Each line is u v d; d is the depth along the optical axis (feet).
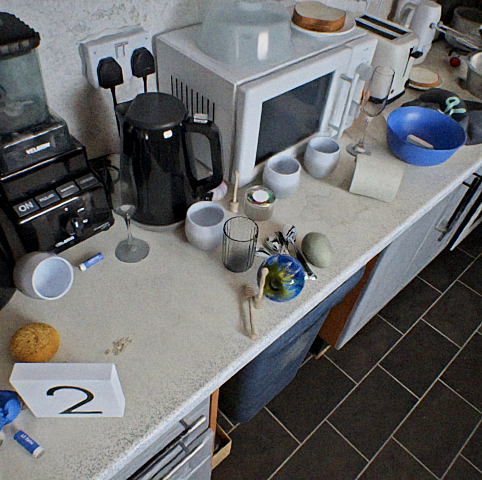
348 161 3.734
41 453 1.998
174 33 3.164
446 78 4.926
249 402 4.565
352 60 3.340
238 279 2.797
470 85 4.673
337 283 2.886
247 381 4.094
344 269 2.924
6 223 2.810
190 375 2.341
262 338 2.528
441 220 4.963
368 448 5.075
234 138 3.034
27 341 2.268
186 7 3.204
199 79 2.991
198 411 2.841
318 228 3.163
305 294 2.760
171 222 2.962
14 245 2.836
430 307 6.503
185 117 2.574
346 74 3.420
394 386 5.616
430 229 4.861
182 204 2.911
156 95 2.684
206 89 2.988
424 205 3.432
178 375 2.336
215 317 2.594
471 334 6.241
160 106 2.605
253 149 3.114
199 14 3.320
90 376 1.859
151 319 2.551
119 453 2.056
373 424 5.267
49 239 2.651
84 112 3.130
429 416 5.388
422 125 3.954
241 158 3.093
